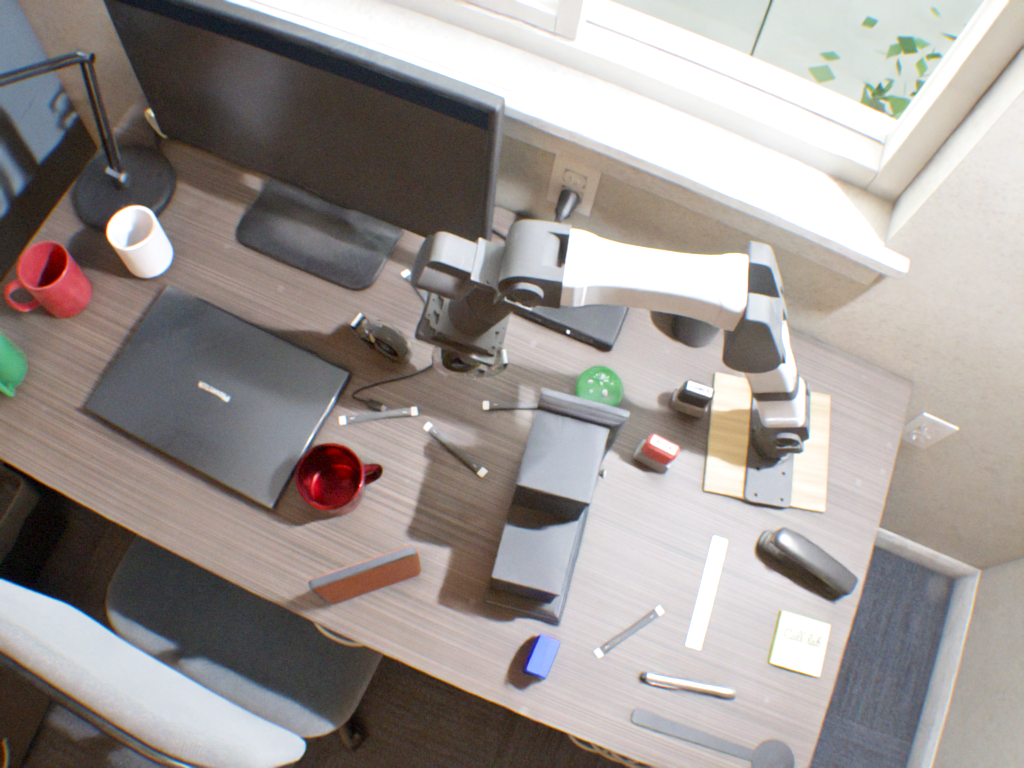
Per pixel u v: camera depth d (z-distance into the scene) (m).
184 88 1.042
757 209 1.025
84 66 1.038
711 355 1.243
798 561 1.083
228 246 1.238
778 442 1.077
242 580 1.060
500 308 0.861
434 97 0.866
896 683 1.794
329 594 0.971
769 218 1.031
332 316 1.210
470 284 0.830
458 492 1.132
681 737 1.034
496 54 1.072
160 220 1.244
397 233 1.257
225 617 1.286
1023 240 0.898
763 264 0.790
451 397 1.181
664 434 1.189
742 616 1.102
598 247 0.796
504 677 1.047
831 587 1.101
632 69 1.033
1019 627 1.565
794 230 1.031
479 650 1.057
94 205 1.223
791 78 1.110
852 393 1.241
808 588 1.124
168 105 1.098
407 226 1.146
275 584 1.063
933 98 0.878
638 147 1.035
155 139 1.291
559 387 1.201
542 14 1.017
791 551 1.082
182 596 1.291
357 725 1.669
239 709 1.050
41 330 1.160
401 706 1.692
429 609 1.070
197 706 0.857
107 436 1.112
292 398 1.136
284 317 1.203
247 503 1.099
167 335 1.152
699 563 1.125
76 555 1.736
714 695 1.060
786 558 1.129
